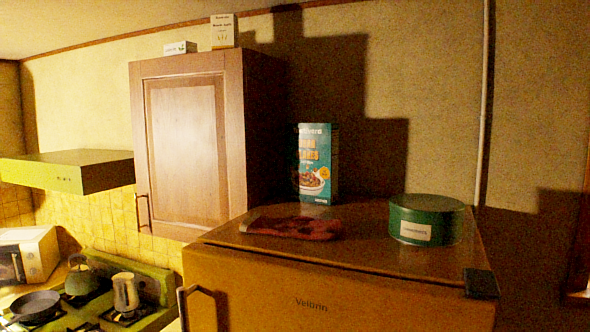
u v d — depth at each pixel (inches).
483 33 41.54
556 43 38.22
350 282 25.15
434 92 45.20
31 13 47.01
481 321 21.55
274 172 51.55
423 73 45.37
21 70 84.68
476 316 21.65
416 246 31.02
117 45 67.59
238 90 42.48
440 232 30.37
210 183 46.65
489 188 44.20
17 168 57.59
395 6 45.38
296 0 48.99
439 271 25.90
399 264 27.35
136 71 49.07
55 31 59.21
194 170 47.44
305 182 46.56
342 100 50.49
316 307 26.52
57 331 58.41
